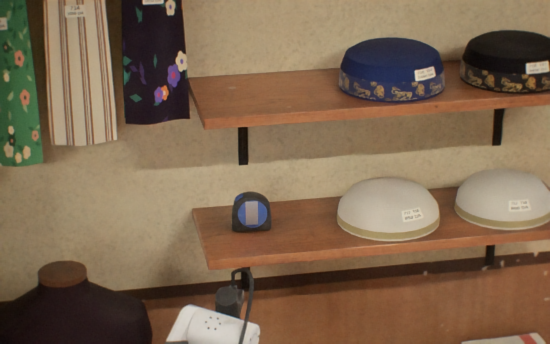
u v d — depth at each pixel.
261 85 2.249
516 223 2.287
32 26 2.211
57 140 2.193
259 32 2.291
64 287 2.142
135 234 2.393
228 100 2.174
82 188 2.339
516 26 2.380
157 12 2.130
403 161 2.440
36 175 2.313
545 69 2.189
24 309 2.156
